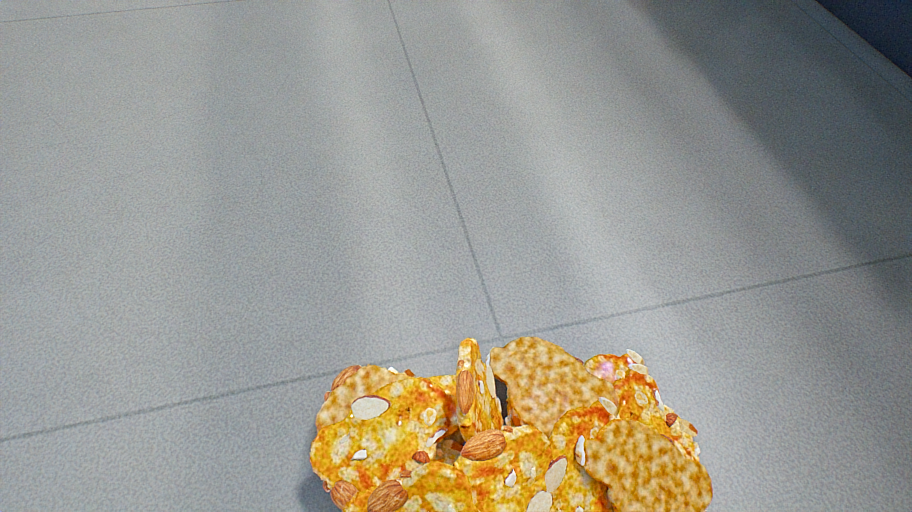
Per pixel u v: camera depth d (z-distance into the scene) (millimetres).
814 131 514
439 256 413
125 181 452
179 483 311
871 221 447
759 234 435
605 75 559
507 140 495
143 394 342
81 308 378
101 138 482
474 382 280
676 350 371
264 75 544
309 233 424
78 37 576
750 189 465
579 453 286
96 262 402
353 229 427
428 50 578
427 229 429
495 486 256
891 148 502
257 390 346
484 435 251
